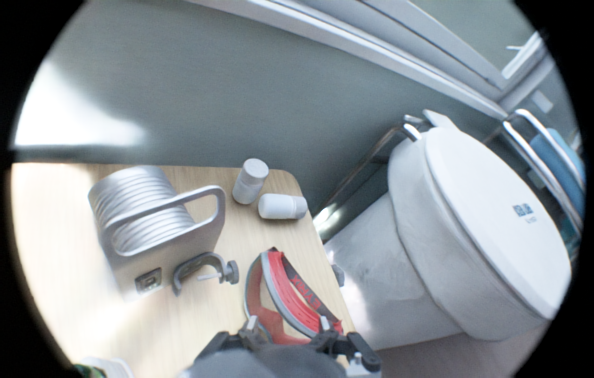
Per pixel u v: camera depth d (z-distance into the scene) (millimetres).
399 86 540
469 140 535
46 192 303
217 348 184
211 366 88
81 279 268
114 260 193
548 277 318
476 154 489
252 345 186
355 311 565
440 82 523
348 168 767
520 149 692
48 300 235
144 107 391
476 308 345
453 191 343
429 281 394
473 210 325
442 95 611
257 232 419
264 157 597
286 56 402
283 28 333
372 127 634
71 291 255
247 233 410
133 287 246
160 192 281
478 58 605
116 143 427
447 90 554
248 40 360
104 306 264
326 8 399
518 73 708
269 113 491
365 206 1085
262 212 422
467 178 383
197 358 167
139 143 446
